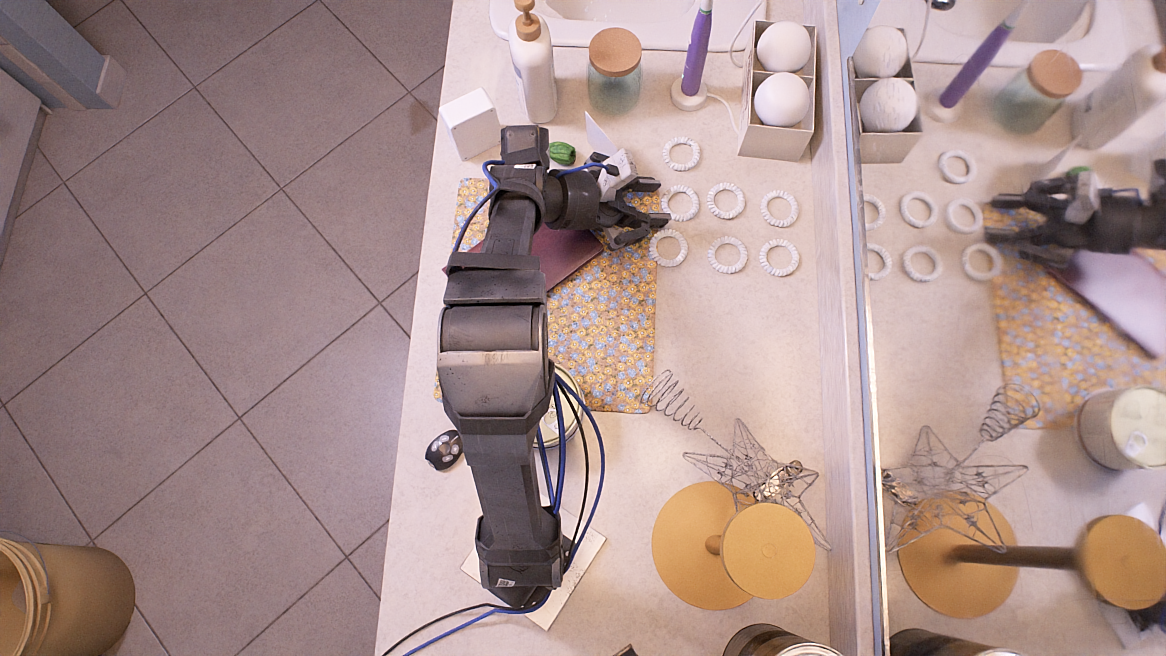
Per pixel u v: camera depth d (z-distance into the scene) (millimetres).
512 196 735
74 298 1866
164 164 1976
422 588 857
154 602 1656
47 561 1423
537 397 553
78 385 1800
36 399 1790
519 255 612
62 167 1975
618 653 826
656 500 886
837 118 922
